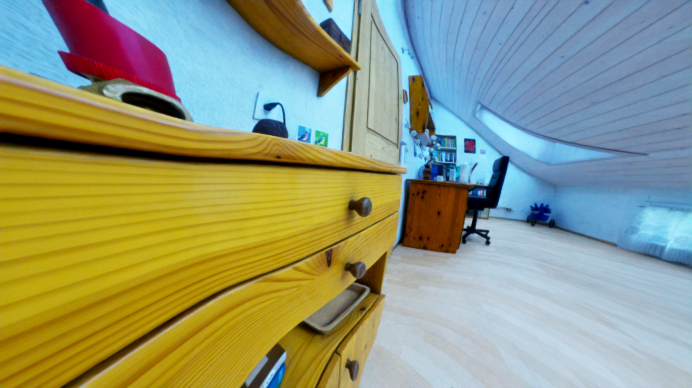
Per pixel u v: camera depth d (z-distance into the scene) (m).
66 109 0.063
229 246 0.120
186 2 0.300
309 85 0.615
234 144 0.110
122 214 0.076
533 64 1.353
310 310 0.216
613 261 1.717
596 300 1.086
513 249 1.642
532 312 0.865
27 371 0.075
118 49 0.123
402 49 1.716
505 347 0.671
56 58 0.230
